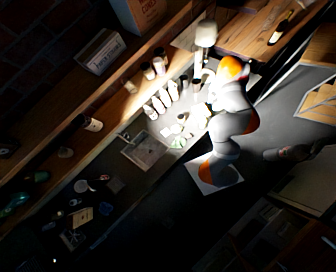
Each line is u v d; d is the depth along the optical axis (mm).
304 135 1845
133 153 1549
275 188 1644
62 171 920
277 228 1257
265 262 1215
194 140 1244
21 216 899
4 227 905
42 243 1301
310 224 924
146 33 642
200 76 1370
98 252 2021
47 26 534
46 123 631
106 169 1356
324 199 1052
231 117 594
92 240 1210
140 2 531
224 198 1855
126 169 1312
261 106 2059
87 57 568
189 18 1004
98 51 564
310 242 893
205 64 1422
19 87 602
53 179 919
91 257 2024
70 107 624
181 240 1836
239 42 1381
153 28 640
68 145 965
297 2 1352
